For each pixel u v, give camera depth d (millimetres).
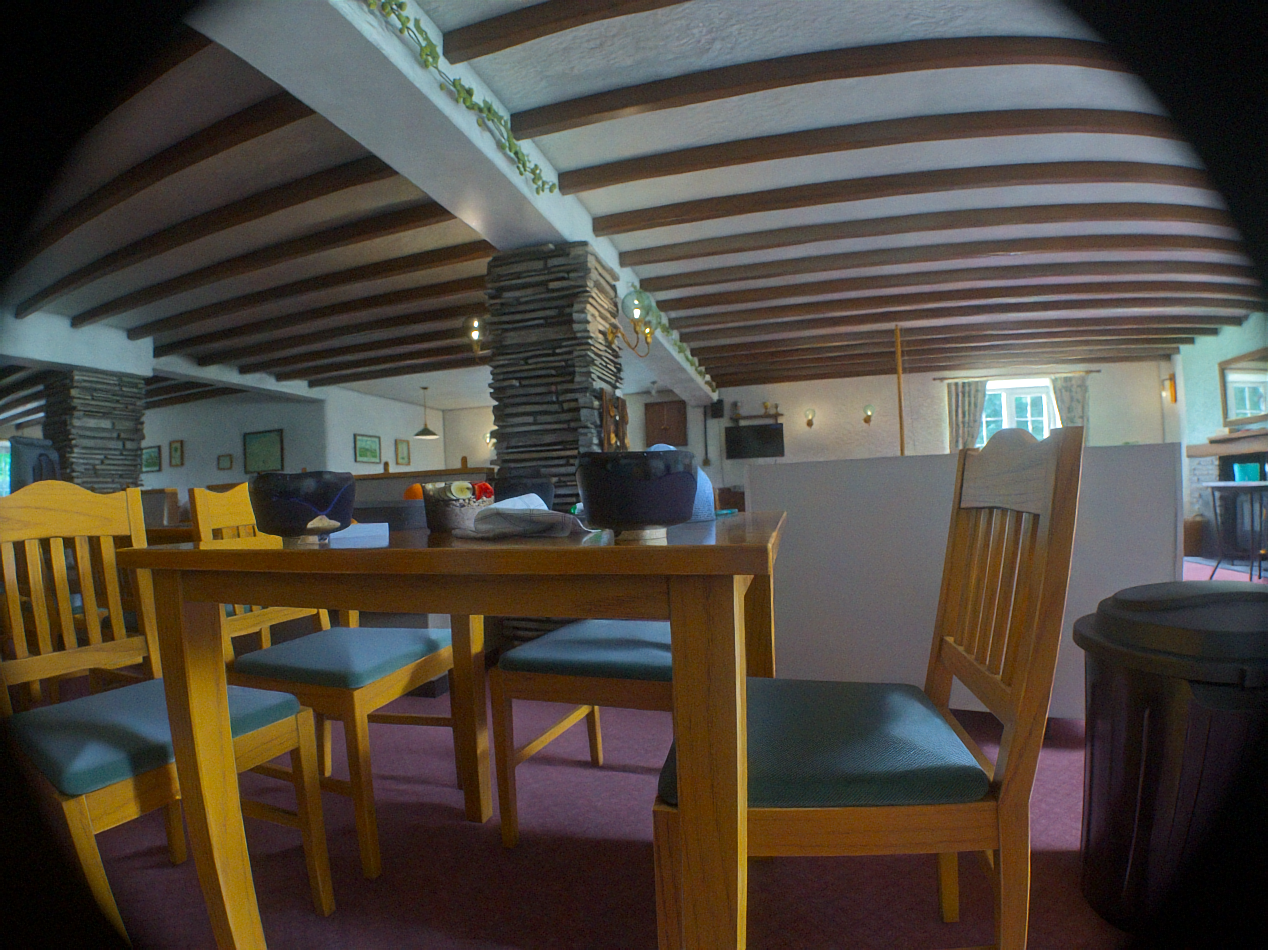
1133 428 6116
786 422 7227
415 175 1927
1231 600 775
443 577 567
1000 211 2703
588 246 2504
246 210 2350
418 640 1377
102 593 1637
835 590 1902
